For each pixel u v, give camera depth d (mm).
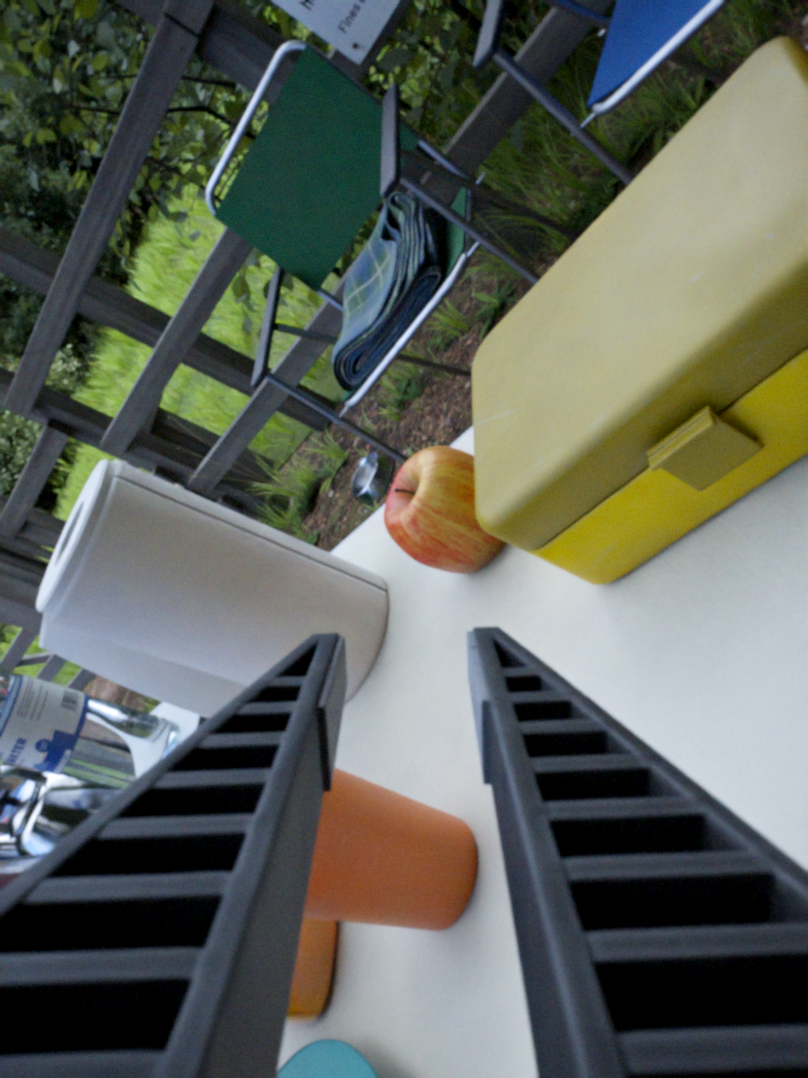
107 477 536
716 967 58
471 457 513
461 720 485
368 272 1846
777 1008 59
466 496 495
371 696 590
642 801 79
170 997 59
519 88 1926
